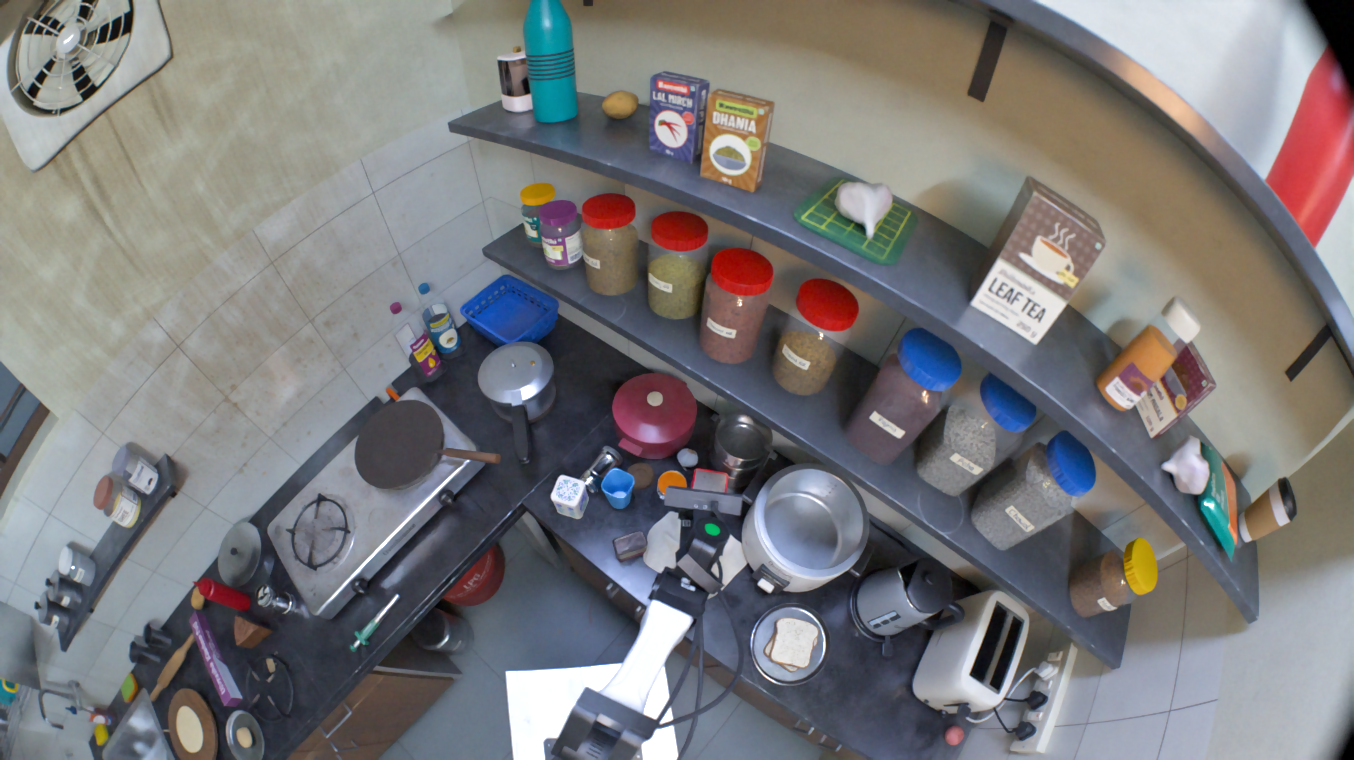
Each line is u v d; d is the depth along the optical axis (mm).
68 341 371
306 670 784
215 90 431
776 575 844
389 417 1035
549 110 601
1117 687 368
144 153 374
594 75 679
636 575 959
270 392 913
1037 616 751
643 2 511
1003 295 352
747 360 740
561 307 1376
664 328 781
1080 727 395
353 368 1120
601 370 1277
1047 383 330
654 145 540
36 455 335
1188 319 193
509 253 913
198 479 796
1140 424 299
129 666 635
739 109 409
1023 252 308
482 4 664
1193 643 243
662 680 823
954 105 367
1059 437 419
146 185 412
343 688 784
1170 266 254
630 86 656
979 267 388
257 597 773
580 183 923
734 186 491
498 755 1337
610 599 1575
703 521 653
